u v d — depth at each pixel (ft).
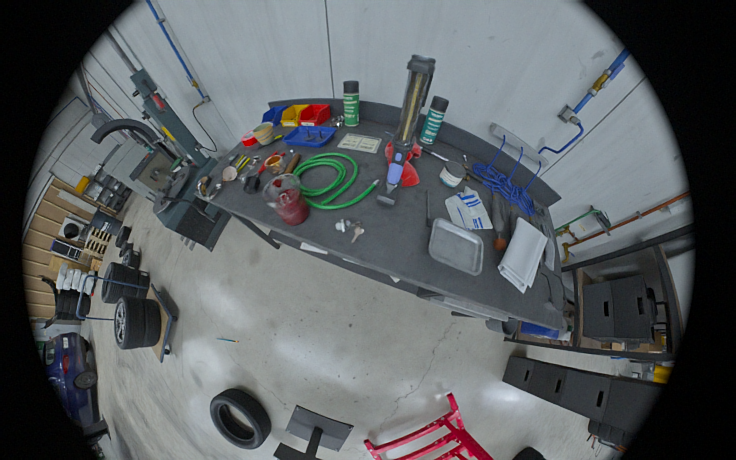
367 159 1.580
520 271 0.916
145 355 2.313
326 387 3.037
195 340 3.111
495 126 1.141
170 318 2.829
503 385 2.690
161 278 3.746
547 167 1.147
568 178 0.986
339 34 0.799
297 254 4.275
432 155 1.665
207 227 3.862
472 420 2.354
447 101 1.105
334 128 1.693
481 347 3.296
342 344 3.487
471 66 0.742
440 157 1.601
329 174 1.493
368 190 1.370
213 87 1.471
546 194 1.399
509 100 0.834
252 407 2.317
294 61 1.190
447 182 1.432
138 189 3.386
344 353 3.403
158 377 2.124
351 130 1.823
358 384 3.092
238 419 2.287
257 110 2.168
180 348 2.884
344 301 3.870
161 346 2.339
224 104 1.960
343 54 1.065
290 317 3.682
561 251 2.055
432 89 1.227
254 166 1.551
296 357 3.308
